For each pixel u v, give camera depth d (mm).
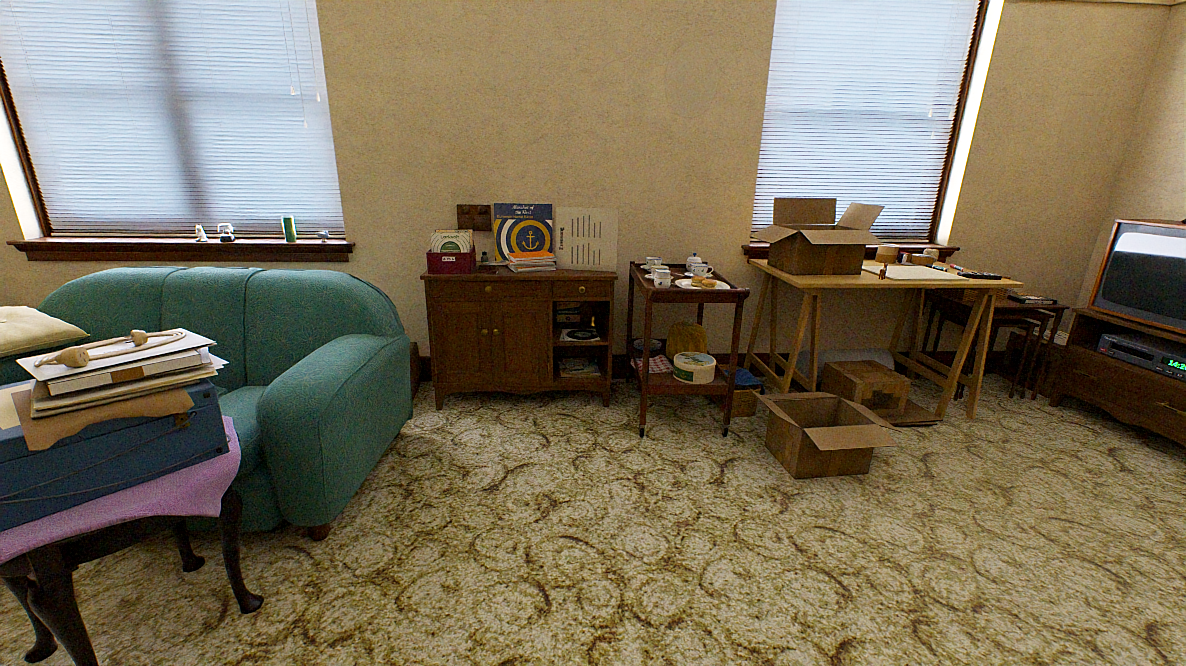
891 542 1792
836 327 3143
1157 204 2784
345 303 2051
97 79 2540
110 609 1470
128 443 1168
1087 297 3149
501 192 2749
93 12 2464
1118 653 1394
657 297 2221
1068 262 3127
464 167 2696
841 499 2019
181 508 1174
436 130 2631
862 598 1556
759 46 2624
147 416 1161
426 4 2457
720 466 2226
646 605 1517
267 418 1576
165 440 1221
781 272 2564
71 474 1095
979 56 2795
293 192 2782
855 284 2356
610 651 1372
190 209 2767
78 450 1105
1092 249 3112
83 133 2615
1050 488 2115
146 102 2598
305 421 1573
